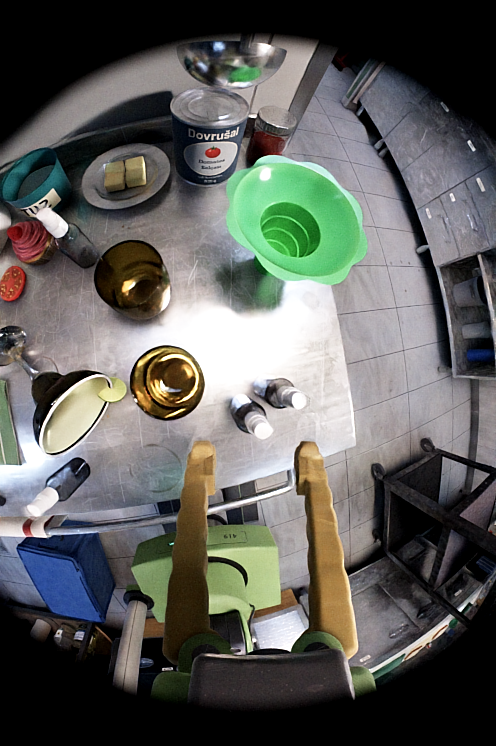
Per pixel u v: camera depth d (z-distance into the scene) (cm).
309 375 34.5
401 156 114.9
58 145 20.0
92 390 24.3
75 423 23.9
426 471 130.6
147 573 43.6
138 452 30.1
